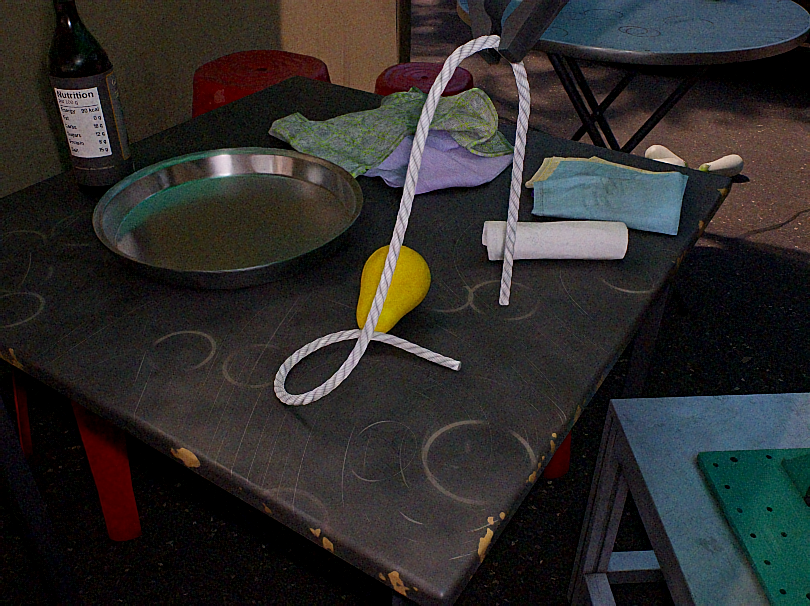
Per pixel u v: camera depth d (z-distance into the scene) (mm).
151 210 903
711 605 775
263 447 590
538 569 1360
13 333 709
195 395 639
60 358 679
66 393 664
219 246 835
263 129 1122
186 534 1418
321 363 675
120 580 1336
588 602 1168
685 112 3227
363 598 1310
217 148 1063
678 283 2133
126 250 827
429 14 4537
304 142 1044
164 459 1574
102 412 640
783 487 892
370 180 982
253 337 706
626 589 1327
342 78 2477
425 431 606
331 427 609
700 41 1510
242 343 698
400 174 976
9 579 1337
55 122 1651
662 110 1727
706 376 1802
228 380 655
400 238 551
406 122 1038
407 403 633
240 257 816
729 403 1026
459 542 518
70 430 1642
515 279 790
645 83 3531
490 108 1059
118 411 625
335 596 1313
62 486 1512
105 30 1679
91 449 1321
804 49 3264
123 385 649
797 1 3156
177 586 1327
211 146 1069
